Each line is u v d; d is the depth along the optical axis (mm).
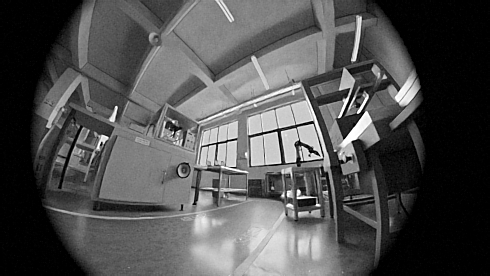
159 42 2388
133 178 904
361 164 304
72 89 2580
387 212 175
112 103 5743
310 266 310
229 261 425
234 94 5155
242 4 2021
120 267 216
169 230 696
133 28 2314
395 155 305
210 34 2798
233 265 393
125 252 315
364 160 300
